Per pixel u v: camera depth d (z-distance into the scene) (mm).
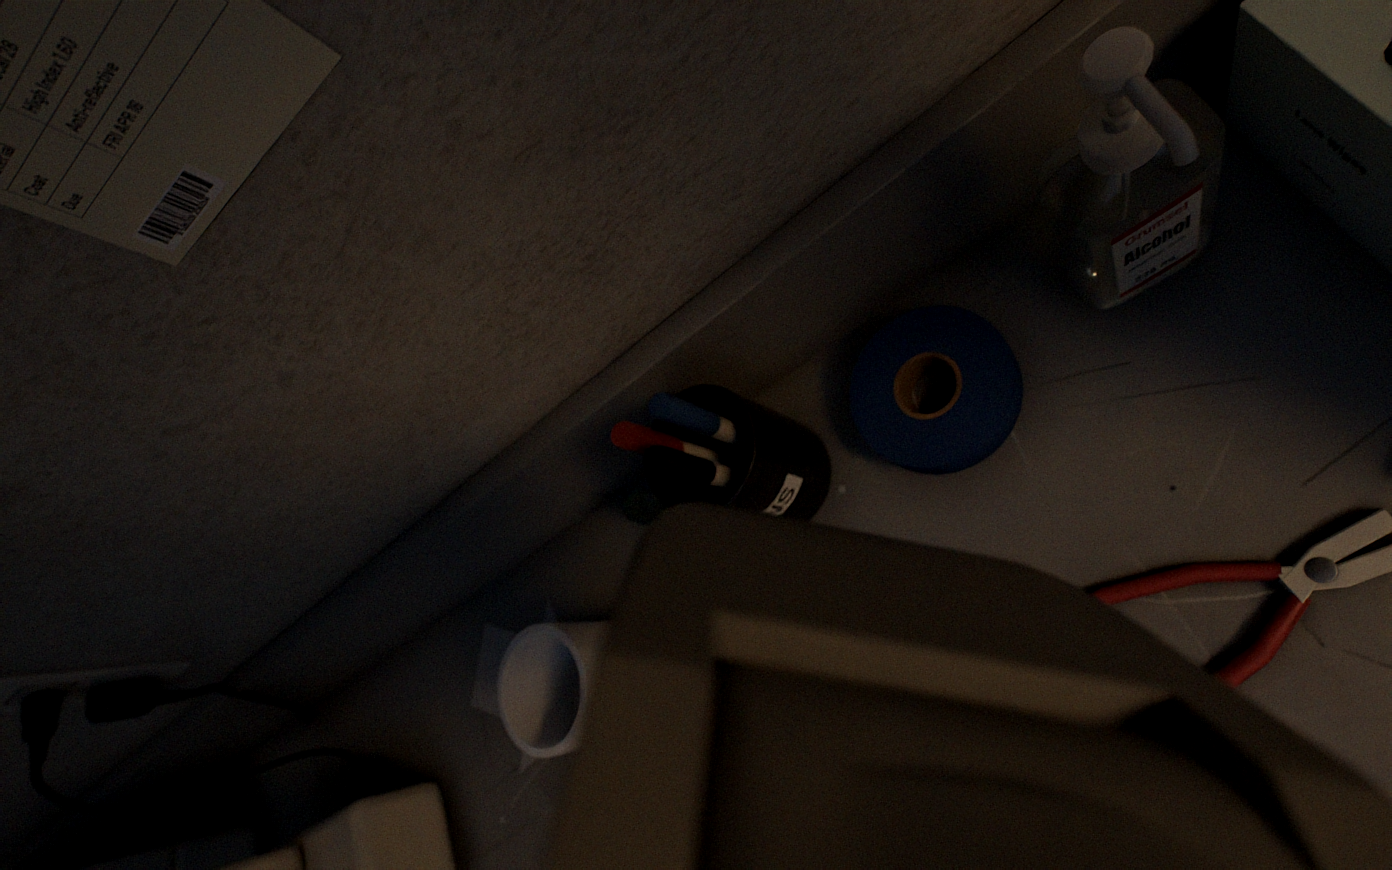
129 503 361
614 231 320
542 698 437
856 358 431
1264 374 317
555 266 326
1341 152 277
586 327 373
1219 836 65
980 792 62
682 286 372
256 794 736
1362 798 69
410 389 364
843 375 434
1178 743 82
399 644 634
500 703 413
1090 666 87
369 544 494
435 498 472
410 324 324
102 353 277
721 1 243
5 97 194
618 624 72
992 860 54
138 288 258
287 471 386
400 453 411
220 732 666
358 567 519
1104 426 350
